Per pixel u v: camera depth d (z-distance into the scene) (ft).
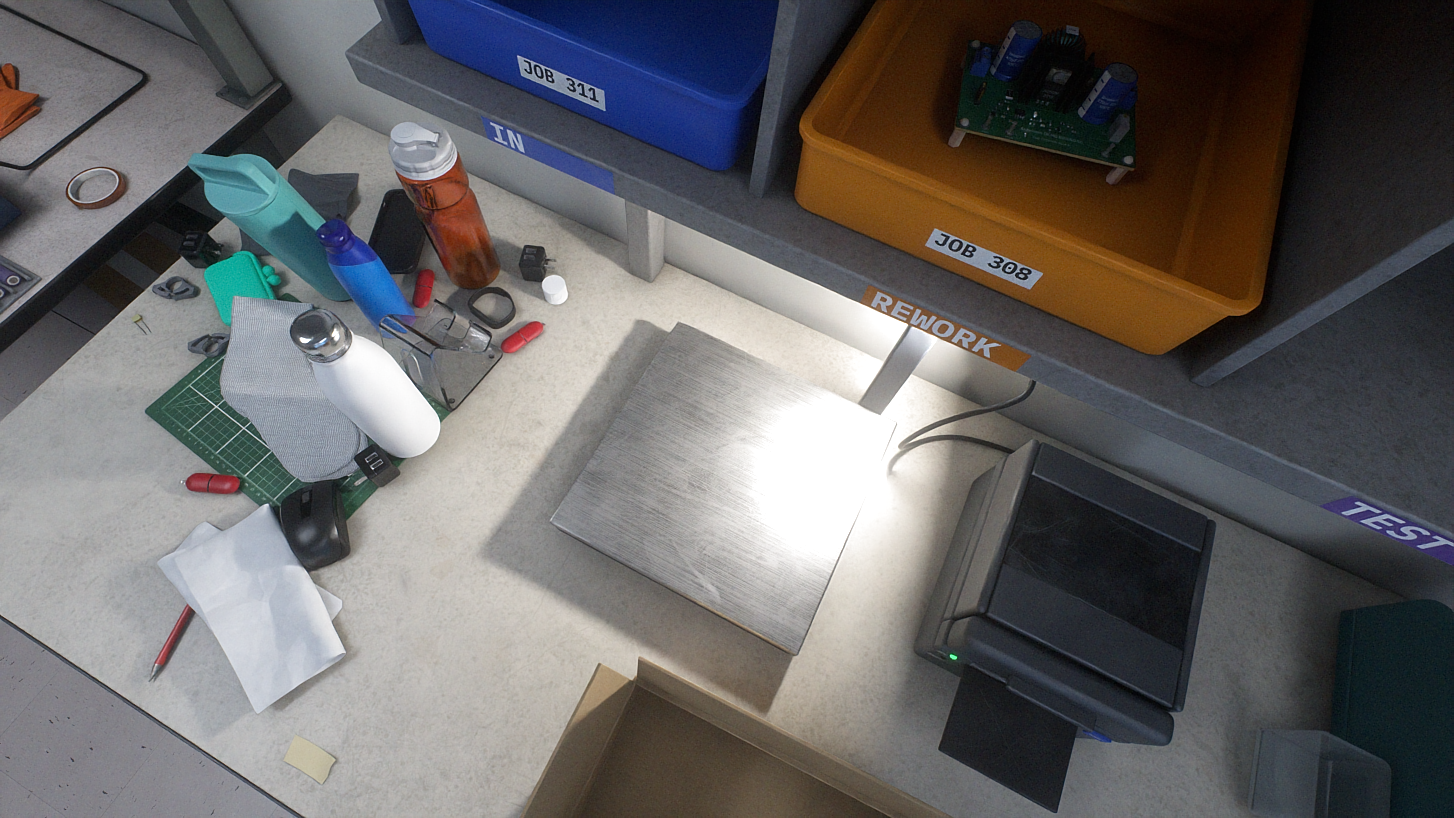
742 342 2.936
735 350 2.744
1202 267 0.991
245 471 2.573
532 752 2.222
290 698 2.256
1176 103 1.213
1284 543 2.662
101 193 3.114
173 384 2.722
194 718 2.217
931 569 2.548
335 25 2.888
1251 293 0.842
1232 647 2.477
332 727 2.225
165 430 2.637
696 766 2.208
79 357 2.754
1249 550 2.641
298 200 2.384
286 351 2.779
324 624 2.301
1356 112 0.889
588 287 3.021
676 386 2.660
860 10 1.112
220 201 2.214
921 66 1.222
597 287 3.023
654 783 2.181
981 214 0.891
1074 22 1.298
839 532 2.438
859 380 2.883
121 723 4.758
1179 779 2.281
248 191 2.229
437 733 2.233
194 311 2.871
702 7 1.263
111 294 5.049
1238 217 0.963
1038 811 2.220
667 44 1.215
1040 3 1.318
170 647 2.288
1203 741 2.335
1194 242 1.055
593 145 1.114
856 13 1.094
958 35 1.264
